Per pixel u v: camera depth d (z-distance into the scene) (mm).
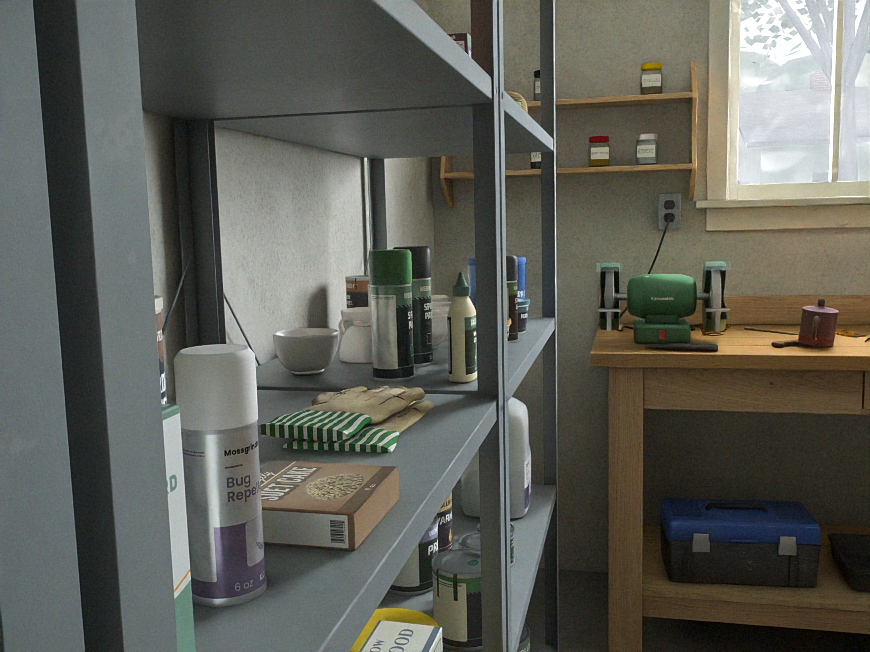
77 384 285
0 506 236
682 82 2655
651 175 2712
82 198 276
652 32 2657
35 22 271
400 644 881
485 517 1212
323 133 1474
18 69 242
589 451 2870
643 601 2325
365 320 1536
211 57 776
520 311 1780
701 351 2186
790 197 2738
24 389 245
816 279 2640
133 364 299
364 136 1545
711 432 2771
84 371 284
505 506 1226
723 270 2348
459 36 1211
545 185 2047
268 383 1314
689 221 2703
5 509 238
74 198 276
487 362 1182
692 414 2778
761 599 2251
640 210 2733
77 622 269
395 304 1287
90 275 279
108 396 285
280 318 1622
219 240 1275
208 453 540
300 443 929
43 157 253
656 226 2728
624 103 2633
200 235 1257
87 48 273
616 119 2714
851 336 2358
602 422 2848
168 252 1225
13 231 241
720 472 2781
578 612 2623
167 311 1223
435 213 2886
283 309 1636
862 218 2576
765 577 2311
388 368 1299
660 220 2682
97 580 293
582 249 2790
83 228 277
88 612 296
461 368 1272
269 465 764
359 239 2097
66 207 277
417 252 1403
